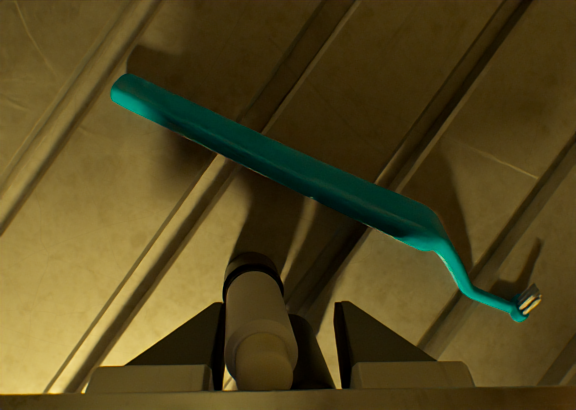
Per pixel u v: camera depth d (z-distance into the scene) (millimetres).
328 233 182
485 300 187
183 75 169
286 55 173
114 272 174
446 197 186
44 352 175
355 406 98
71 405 97
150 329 178
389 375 118
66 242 171
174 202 174
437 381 117
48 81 164
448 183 185
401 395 100
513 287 193
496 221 189
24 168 178
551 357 199
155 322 178
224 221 177
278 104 186
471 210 187
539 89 185
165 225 176
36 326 173
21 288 171
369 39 175
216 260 178
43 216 169
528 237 192
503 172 187
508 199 189
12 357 174
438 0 176
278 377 103
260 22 170
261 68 172
